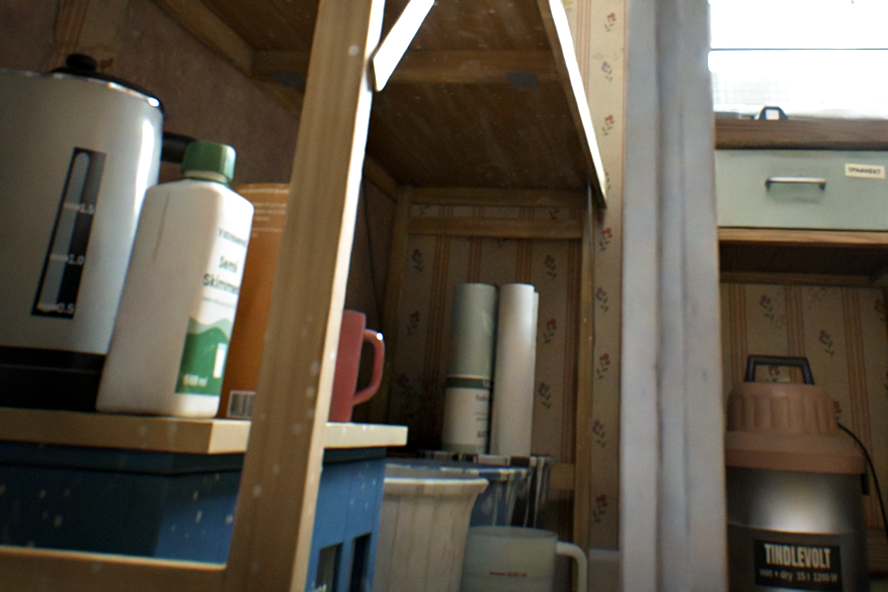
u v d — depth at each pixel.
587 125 1.528
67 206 0.597
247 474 0.392
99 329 0.590
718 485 0.281
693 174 0.321
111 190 0.623
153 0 1.144
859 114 2.035
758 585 1.356
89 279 0.592
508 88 1.446
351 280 1.849
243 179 1.383
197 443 0.467
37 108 0.619
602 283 1.990
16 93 0.625
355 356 0.816
